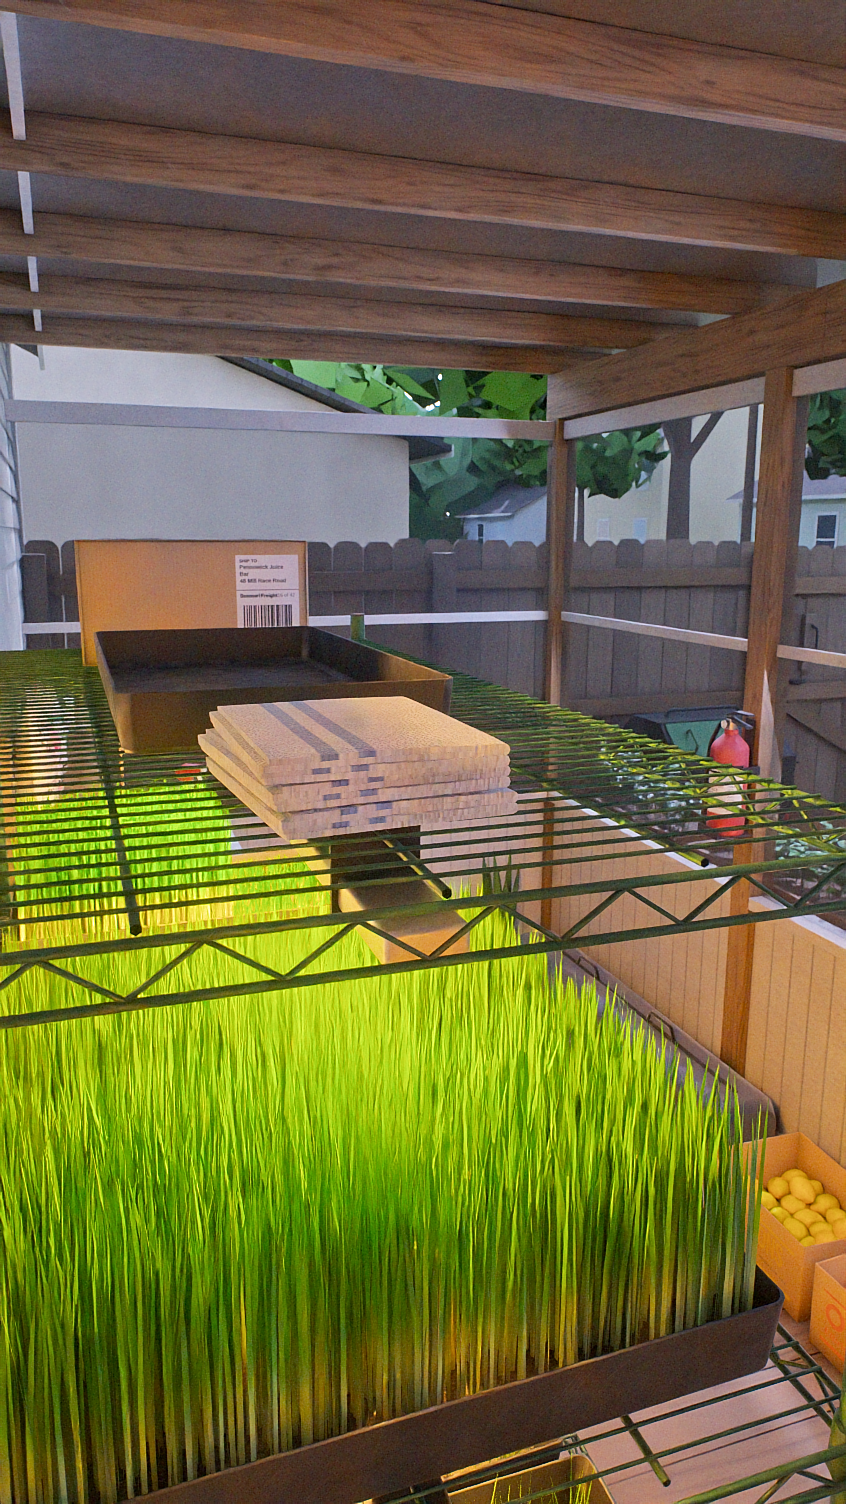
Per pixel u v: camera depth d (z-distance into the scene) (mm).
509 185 2104
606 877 4057
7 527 3383
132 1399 566
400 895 598
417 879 511
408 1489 663
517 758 785
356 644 1132
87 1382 563
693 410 3295
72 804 1481
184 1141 656
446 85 1701
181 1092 854
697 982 3497
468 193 2080
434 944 551
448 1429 614
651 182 2165
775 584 2959
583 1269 670
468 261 2716
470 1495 971
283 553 1370
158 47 1570
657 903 3709
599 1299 665
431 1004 905
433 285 2698
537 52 1471
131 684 1133
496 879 4301
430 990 936
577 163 2056
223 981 885
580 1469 1007
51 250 2392
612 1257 672
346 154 1989
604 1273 662
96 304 2994
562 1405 643
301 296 3177
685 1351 669
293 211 2364
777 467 2893
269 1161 662
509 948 500
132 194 2249
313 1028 807
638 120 1843
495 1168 654
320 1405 606
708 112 1585
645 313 3440
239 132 1901
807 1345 2382
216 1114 736
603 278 2847
